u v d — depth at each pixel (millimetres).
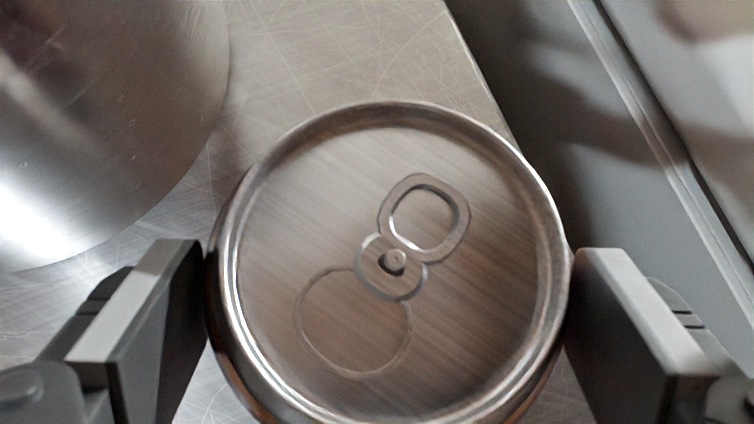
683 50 231
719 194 241
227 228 94
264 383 88
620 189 305
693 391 75
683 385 75
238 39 234
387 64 235
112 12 129
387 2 243
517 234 100
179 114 185
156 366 88
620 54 280
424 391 92
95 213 184
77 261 206
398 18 241
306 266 96
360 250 97
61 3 114
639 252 308
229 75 229
